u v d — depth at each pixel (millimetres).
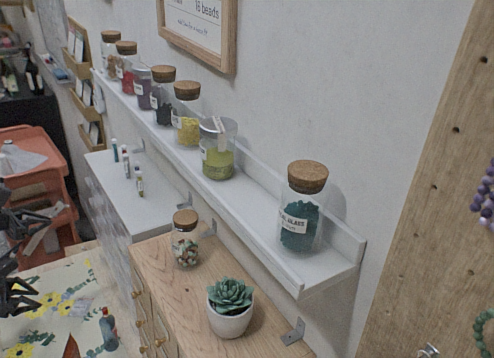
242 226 554
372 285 511
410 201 395
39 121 2780
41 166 2195
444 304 393
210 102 774
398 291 440
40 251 2507
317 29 479
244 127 685
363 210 489
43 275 1315
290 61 536
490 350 365
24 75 2966
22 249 2160
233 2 601
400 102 406
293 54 527
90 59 1544
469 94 320
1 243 2732
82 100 1721
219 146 627
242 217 586
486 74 306
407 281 425
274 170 631
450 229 365
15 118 2691
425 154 367
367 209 483
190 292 767
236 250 849
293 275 475
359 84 445
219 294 654
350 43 442
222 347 670
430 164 365
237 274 812
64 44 1892
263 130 636
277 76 569
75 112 2253
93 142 1773
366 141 457
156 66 801
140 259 837
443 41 354
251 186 661
